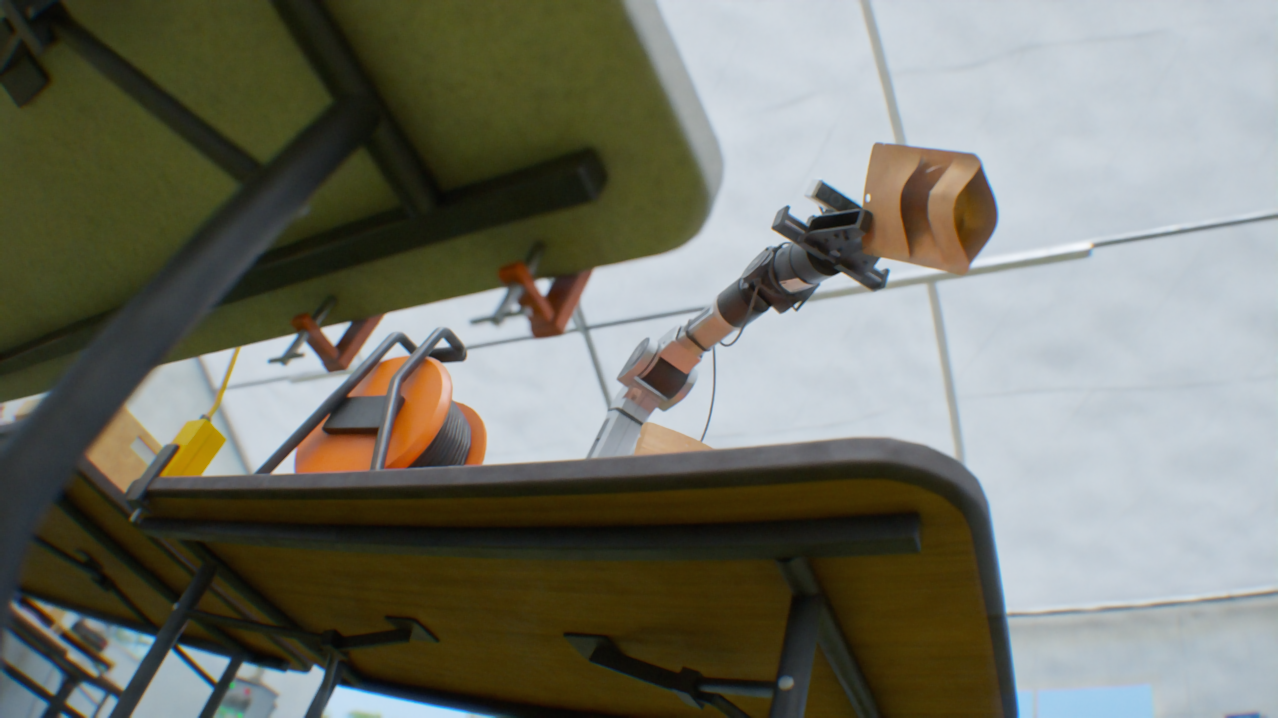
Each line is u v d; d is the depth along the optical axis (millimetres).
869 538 565
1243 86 2151
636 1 365
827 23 2674
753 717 932
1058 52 2382
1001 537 3096
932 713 803
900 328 2985
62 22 384
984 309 2819
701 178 411
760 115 2906
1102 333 2650
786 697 575
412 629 1030
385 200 483
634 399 1174
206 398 4960
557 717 1091
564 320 464
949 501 548
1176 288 2481
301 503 863
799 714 567
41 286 698
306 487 843
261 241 336
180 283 295
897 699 797
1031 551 3061
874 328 3029
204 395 4950
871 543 565
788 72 2799
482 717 3948
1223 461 2590
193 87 460
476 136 430
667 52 388
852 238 816
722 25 2837
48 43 391
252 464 5196
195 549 1055
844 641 698
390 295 544
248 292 548
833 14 2654
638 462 650
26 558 1776
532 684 1062
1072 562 3002
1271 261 2296
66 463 243
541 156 428
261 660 1439
